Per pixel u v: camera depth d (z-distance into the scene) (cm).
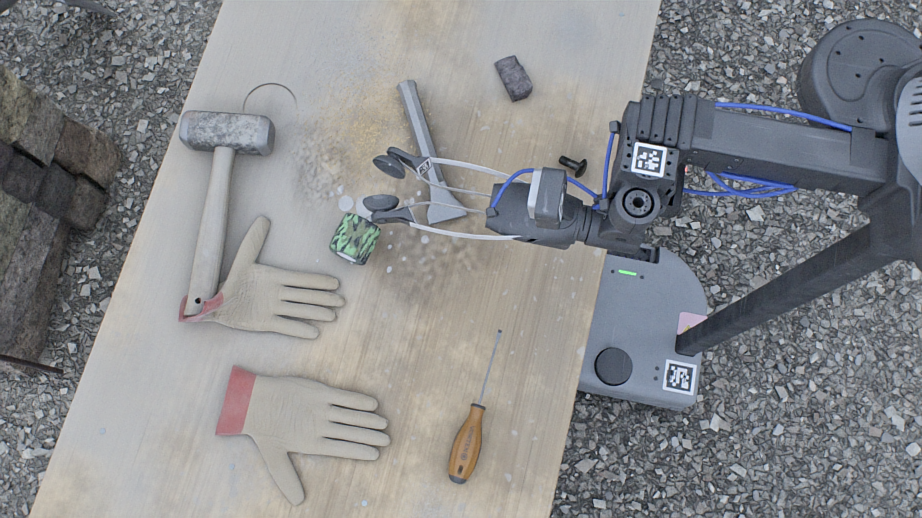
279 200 104.6
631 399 164.1
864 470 166.6
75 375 172.8
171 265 102.4
